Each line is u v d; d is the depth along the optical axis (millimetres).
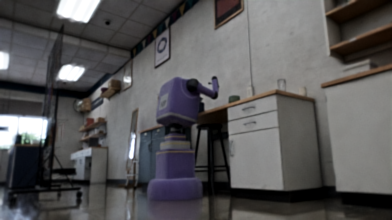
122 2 4850
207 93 2918
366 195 1879
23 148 6279
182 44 4734
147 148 4423
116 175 6744
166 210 1904
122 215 1745
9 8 4974
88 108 9314
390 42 2117
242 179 2464
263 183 2267
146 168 4379
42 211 2045
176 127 2850
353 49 2255
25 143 6882
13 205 2555
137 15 5264
